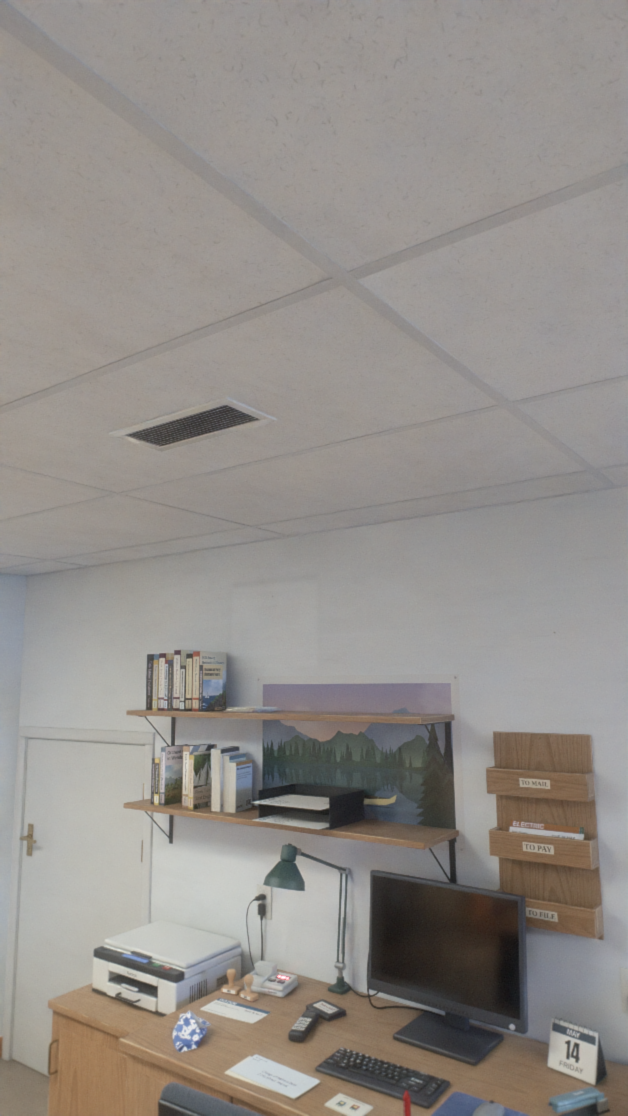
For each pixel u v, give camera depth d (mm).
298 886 2266
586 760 2158
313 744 2731
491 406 1546
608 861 2098
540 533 2329
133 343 1249
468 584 2451
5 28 644
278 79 703
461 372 1371
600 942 2085
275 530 2798
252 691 2934
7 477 2052
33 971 3510
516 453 1873
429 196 875
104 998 2629
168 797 2896
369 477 2082
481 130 770
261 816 2564
